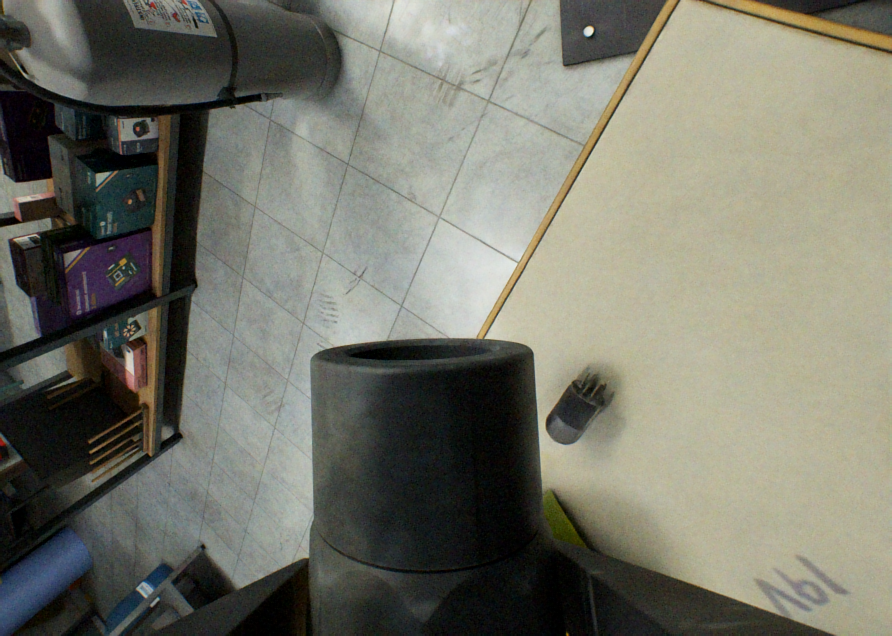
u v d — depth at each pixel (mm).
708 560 215
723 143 161
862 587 185
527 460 66
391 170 1126
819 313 163
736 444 191
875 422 165
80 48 626
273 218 1406
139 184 1326
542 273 212
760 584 206
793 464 183
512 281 222
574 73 847
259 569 2304
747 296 172
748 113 155
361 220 1226
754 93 153
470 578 58
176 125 1301
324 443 67
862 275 154
